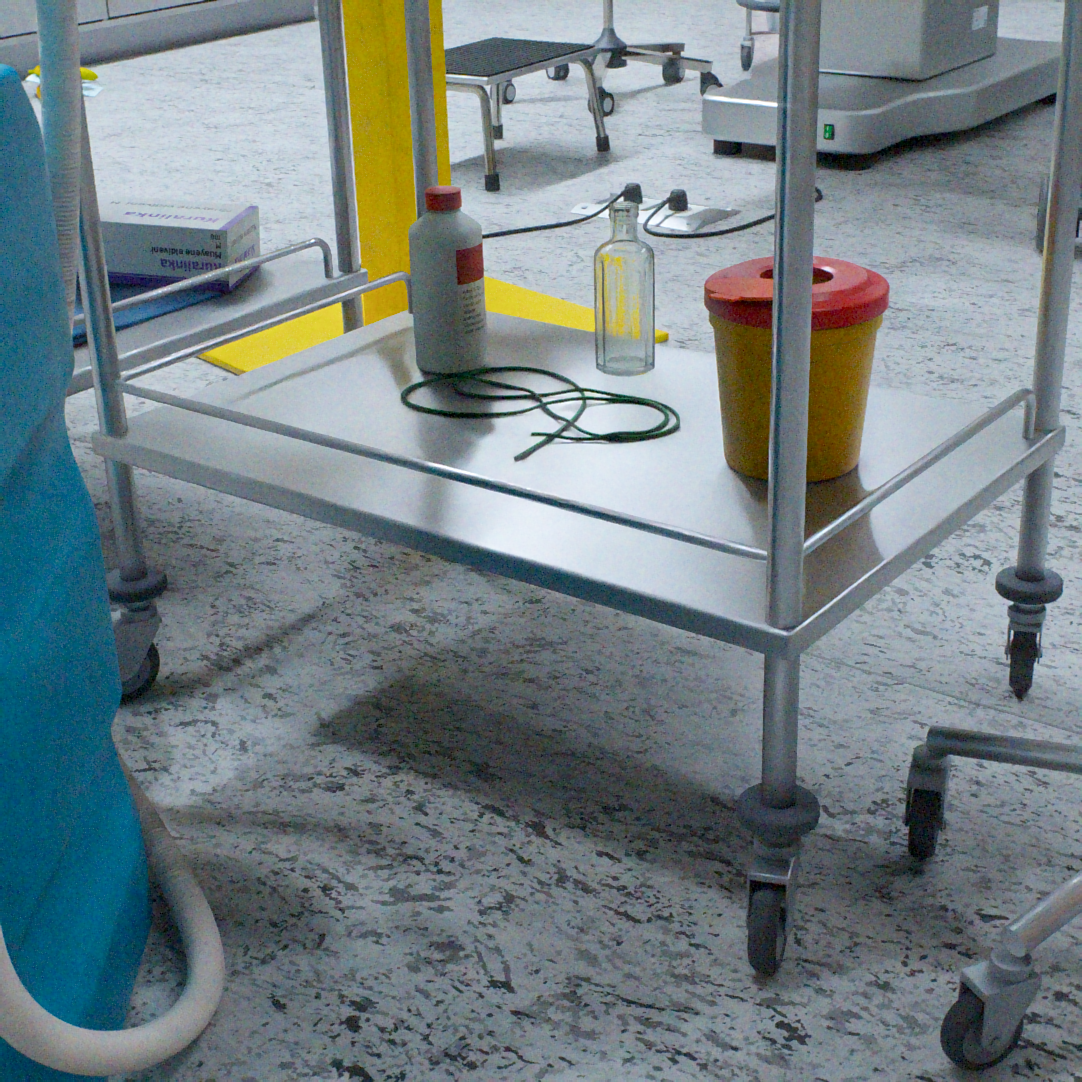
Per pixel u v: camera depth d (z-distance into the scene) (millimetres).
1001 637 1800
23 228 1104
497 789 1574
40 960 1168
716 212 3332
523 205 3459
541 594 1921
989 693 1699
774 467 1199
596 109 3825
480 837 1507
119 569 1688
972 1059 1222
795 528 1213
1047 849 1466
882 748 1616
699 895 1423
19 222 1095
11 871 1085
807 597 1286
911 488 1459
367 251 2650
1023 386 2458
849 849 1474
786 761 1286
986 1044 1209
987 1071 1230
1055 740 1619
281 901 1434
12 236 1079
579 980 1332
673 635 1826
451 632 1848
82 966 1208
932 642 1795
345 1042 1278
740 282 1420
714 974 1334
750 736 1642
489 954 1364
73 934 1222
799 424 1183
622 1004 1306
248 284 2054
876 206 3368
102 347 1593
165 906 1432
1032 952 1346
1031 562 1618
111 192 3663
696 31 5282
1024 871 1439
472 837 1507
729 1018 1288
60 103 1256
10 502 1145
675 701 1704
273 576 1983
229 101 4518
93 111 4454
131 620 1698
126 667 1712
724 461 1524
